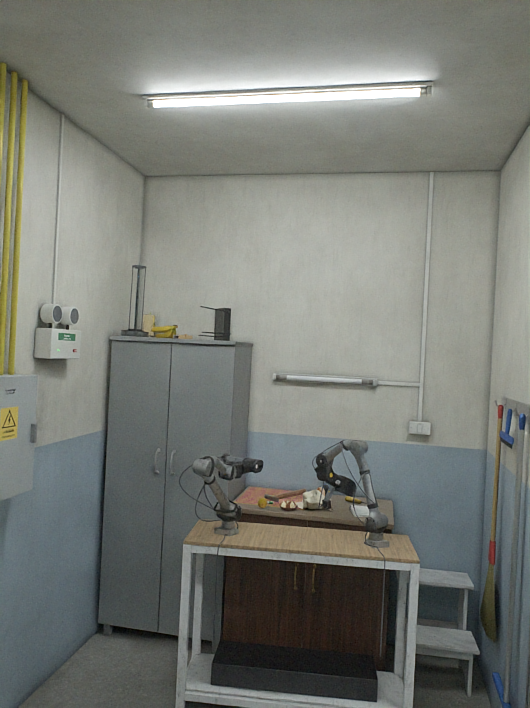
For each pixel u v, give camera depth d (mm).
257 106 2538
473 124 2618
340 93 2312
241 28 1929
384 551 2546
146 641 3251
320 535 2727
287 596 2966
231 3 1793
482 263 3249
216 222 3574
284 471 3473
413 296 3326
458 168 3226
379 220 3369
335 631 2914
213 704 2705
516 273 2707
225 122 2734
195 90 2410
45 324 2677
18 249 2390
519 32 1874
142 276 3673
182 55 2127
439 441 3289
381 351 3361
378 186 3372
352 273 3399
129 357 3244
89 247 3036
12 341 2386
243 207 3539
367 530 2608
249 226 3530
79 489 3055
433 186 3308
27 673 2670
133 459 3234
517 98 2340
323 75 2227
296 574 2957
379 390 3361
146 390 3221
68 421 2915
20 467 2371
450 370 3280
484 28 1861
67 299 2851
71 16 1907
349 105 2482
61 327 2811
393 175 3355
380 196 3369
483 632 3075
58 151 2713
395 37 1938
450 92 2317
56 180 2708
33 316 2583
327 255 3430
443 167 3222
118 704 2670
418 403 3315
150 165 3441
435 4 1748
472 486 3250
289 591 2964
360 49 2025
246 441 3497
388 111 2524
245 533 2703
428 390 3304
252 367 3519
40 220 2600
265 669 2585
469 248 3265
